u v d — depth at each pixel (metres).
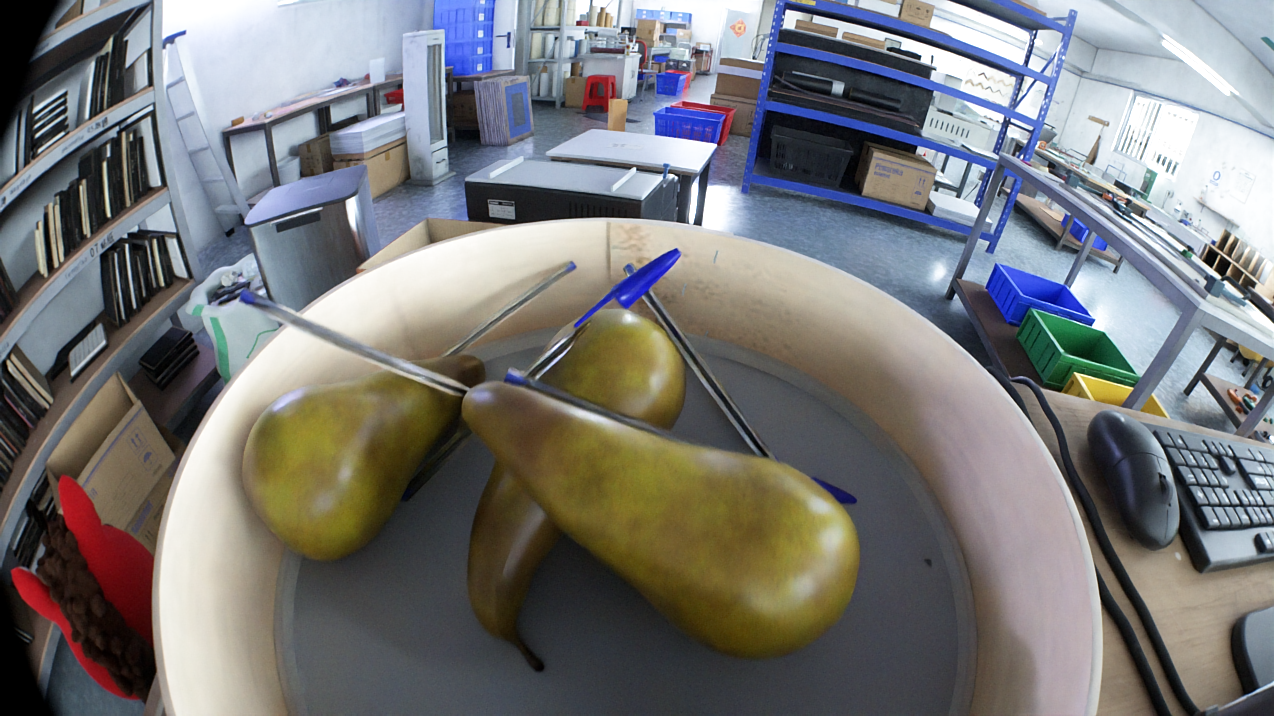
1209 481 0.240
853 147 3.520
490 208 0.791
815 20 6.942
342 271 0.799
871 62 2.639
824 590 0.112
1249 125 3.038
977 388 0.182
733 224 2.739
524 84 3.575
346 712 0.084
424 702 0.099
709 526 0.111
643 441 0.123
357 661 0.099
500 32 3.571
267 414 0.097
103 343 0.418
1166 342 0.915
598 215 0.792
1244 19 1.810
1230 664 0.141
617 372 0.155
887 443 0.230
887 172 3.134
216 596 0.067
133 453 0.420
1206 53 2.494
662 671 0.129
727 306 0.261
